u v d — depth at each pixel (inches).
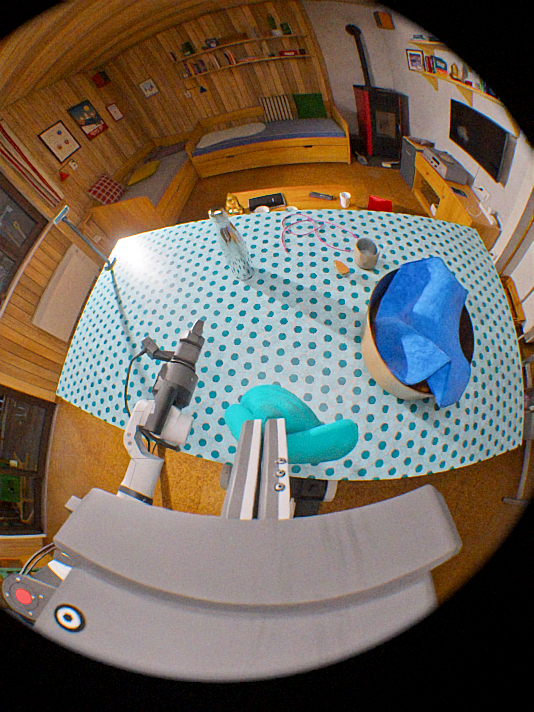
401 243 21.88
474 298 14.84
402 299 16.63
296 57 47.44
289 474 16.59
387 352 16.11
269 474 2.45
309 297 23.57
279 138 77.57
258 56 51.90
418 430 13.52
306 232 27.67
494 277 13.56
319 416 18.10
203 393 22.97
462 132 16.80
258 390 10.08
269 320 24.07
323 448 4.70
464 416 11.31
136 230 89.48
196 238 34.48
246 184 90.99
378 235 23.60
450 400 10.24
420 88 22.86
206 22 32.23
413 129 47.80
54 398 70.60
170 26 32.64
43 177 52.88
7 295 51.15
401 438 14.02
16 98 24.70
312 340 21.46
